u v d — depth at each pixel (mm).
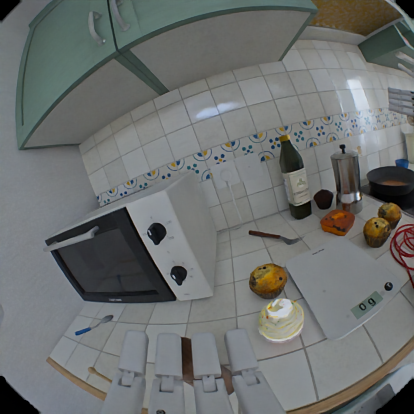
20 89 213
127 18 177
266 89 484
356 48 343
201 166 577
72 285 360
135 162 588
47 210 385
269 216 605
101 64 221
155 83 411
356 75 401
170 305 340
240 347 67
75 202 524
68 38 184
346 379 62
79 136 501
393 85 351
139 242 285
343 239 300
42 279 286
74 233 297
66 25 163
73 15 151
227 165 561
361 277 190
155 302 331
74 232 296
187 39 251
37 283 262
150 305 353
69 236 302
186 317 293
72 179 531
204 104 516
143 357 58
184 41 255
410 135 345
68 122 360
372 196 393
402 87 330
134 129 554
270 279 261
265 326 175
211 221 555
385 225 216
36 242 311
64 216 455
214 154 563
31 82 217
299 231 441
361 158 510
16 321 128
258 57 401
